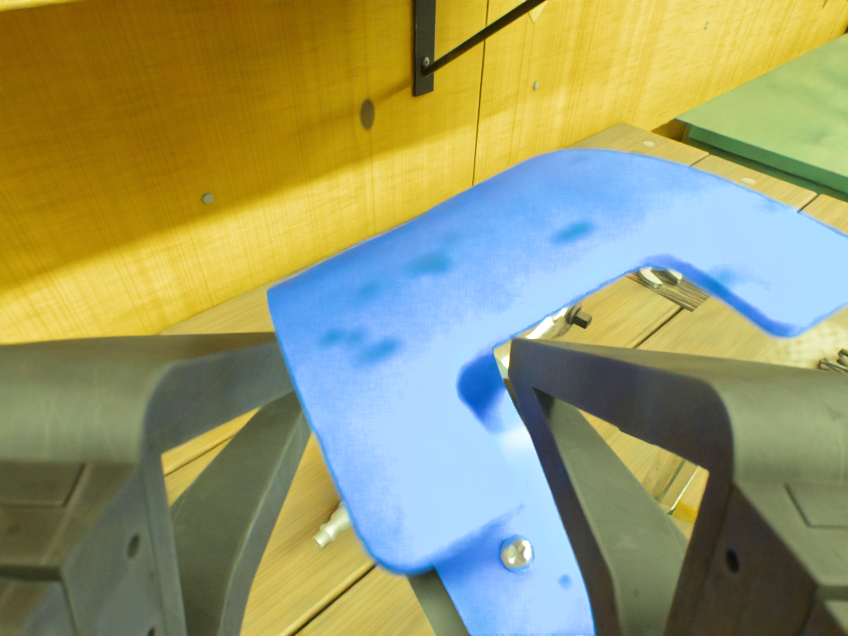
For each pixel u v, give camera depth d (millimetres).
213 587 76
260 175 458
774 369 66
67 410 51
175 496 353
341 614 302
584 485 92
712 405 56
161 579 57
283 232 504
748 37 971
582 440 102
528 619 120
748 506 51
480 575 123
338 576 317
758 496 51
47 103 335
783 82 971
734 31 921
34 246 371
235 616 79
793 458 53
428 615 122
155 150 391
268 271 516
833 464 53
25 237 364
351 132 498
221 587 76
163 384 54
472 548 126
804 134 807
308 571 319
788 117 854
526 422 118
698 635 58
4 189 343
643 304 504
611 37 693
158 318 463
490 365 129
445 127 576
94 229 391
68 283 398
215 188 437
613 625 78
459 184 640
